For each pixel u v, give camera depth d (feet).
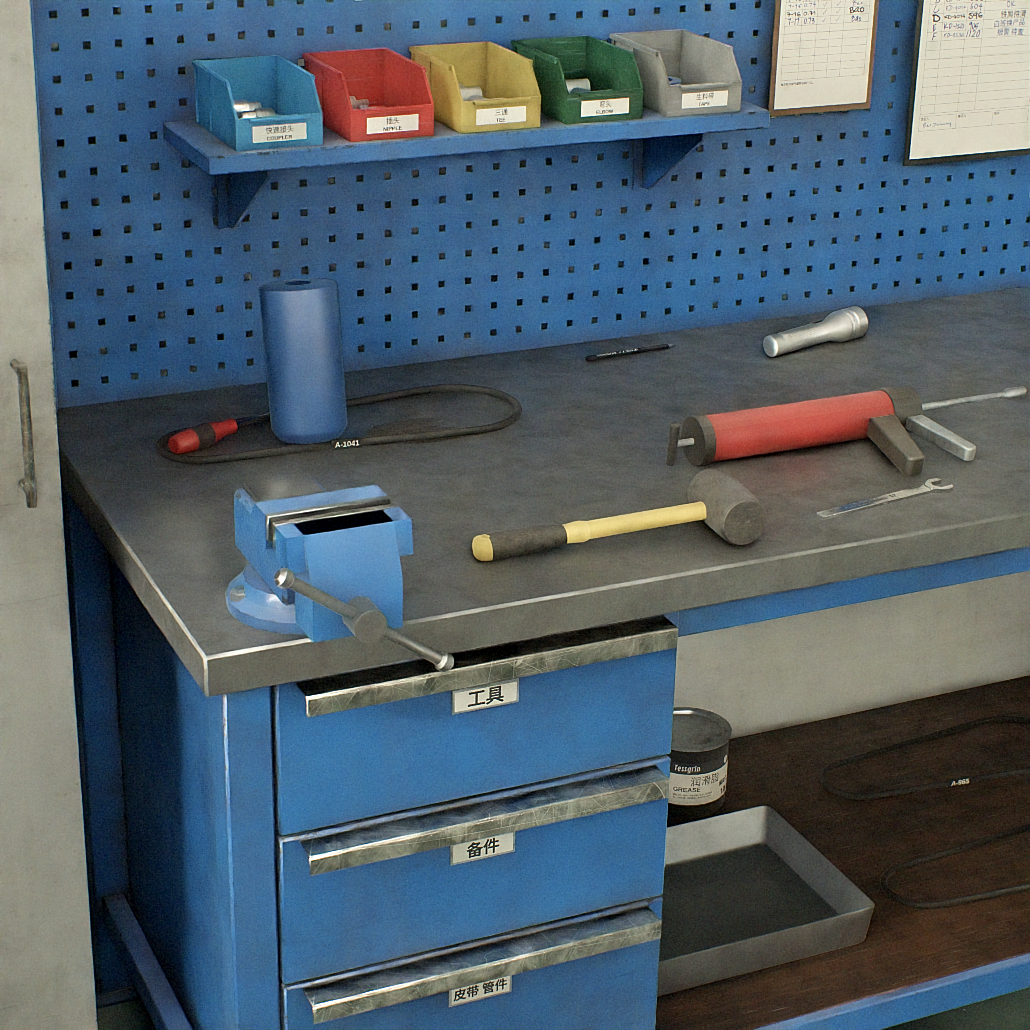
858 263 10.221
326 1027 7.608
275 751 7.129
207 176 8.718
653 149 9.402
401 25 8.828
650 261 9.738
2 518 7.366
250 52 8.603
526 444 8.552
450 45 8.875
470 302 9.431
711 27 9.430
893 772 10.629
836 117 9.870
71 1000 8.198
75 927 8.086
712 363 9.513
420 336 9.390
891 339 9.881
